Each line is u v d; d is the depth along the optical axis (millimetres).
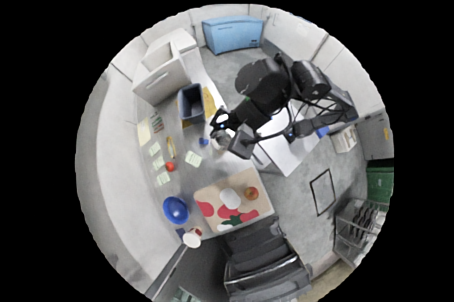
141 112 616
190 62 629
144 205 498
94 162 209
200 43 1424
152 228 464
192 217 589
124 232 262
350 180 1420
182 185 596
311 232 1398
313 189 1426
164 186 596
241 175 593
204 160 600
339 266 1004
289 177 1436
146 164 602
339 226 1254
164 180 581
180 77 500
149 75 351
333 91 125
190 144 603
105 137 308
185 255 571
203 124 607
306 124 422
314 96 138
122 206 332
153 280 200
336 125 1154
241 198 588
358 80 350
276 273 687
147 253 315
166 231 562
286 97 150
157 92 506
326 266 1334
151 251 349
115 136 399
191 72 623
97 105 184
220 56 1520
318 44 462
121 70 331
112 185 312
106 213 207
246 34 1078
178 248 556
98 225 117
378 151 865
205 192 591
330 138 1451
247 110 199
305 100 155
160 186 596
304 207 1418
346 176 1424
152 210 545
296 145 600
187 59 631
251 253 1052
